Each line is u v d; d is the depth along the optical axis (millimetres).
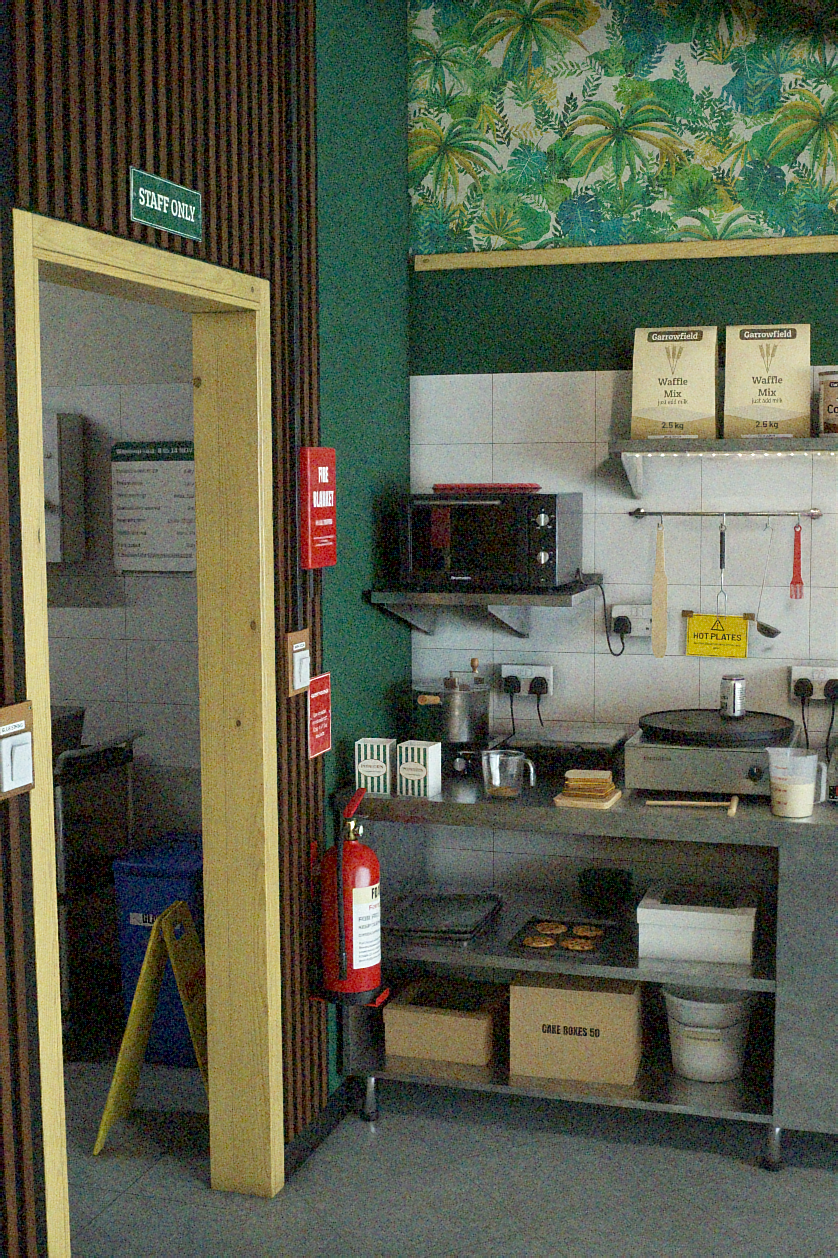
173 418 4779
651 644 4388
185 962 3930
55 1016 2708
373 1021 4238
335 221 3930
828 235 4119
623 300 4319
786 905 3654
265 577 3546
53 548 4771
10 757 2500
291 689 3653
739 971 3776
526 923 4142
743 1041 3966
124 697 4925
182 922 4013
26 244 2561
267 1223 3547
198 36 3125
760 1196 3657
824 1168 3800
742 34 4150
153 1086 4357
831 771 3855
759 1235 3466
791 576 4250
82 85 2714
